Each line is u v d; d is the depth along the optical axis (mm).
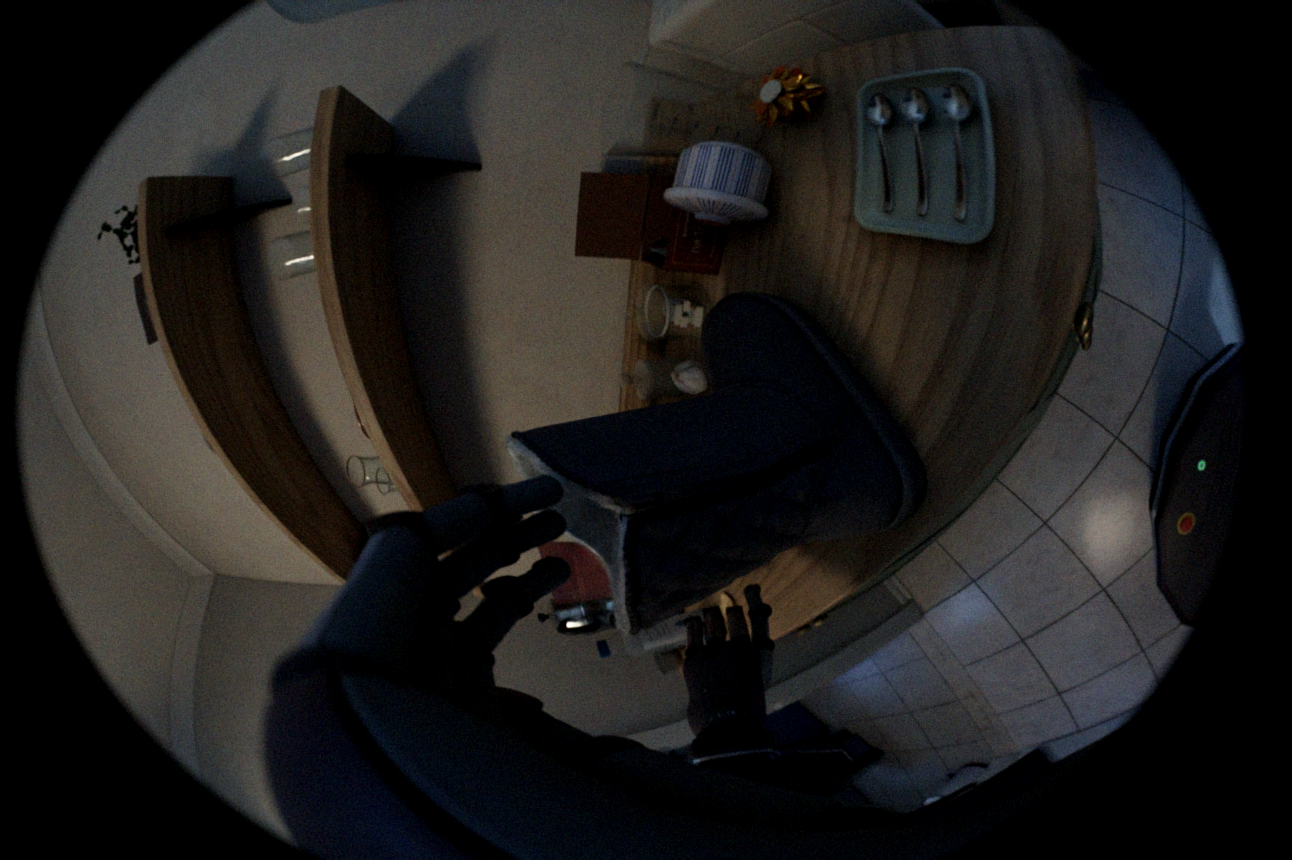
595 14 179
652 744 486
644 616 114
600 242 400
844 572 244
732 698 175
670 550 122
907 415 189
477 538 99
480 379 531
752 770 102
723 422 170
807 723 1098
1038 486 477
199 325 201
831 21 86
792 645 759
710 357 276
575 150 348
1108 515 247
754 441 163
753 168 217
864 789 502
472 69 215
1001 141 59
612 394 630
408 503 409
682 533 125
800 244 250
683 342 496
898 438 187
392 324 382
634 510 120
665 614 120
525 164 344
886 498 164
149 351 207
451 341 475
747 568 142
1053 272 74
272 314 329
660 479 134
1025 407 108
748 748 124
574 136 333
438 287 418
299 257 303
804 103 159
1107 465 275
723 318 273
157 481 315
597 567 333
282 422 411
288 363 385
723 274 370
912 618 762
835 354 229
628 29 211
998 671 383
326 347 401
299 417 444
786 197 245
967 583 641
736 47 189
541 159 345
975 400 139
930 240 141
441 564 81
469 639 70
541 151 337
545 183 371
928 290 156
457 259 403
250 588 595
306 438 472
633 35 221
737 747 126
